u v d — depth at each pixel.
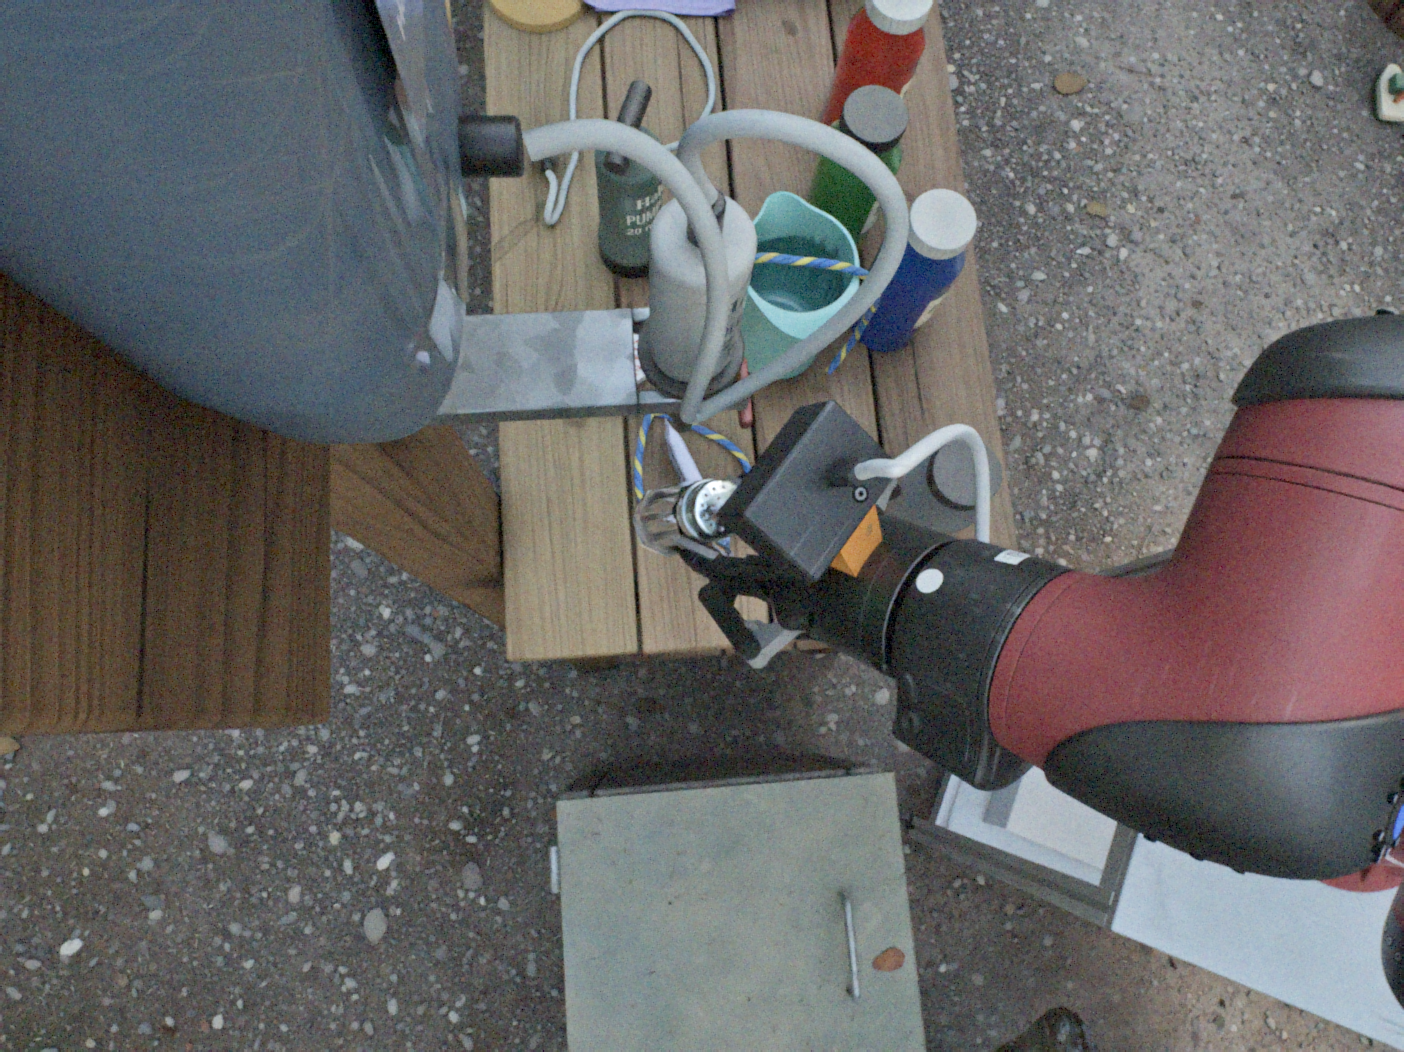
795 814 1.205
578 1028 1.138
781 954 1.171
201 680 0.235
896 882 1.197
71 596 0.183
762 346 0.873
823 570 0.371
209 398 0.200
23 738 1.599
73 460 0.187
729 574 0.484
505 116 0.267
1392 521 0.267
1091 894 0.981
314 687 0.314
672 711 1.683
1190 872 0.937
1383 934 0.663
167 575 0.221
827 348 0.976
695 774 1.341
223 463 0.255
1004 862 1.233
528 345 0.496
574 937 1.158
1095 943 1.653
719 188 1.004
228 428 0.260
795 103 1.031
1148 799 0.303
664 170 0.283
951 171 1.028
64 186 0.120
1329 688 0.272
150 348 0.172
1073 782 0.328
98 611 0.192
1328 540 0.273
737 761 1.595
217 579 0.247
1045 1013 1.624
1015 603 0.349
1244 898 0.935
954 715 0.374
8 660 0.164
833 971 1.171
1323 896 0.941
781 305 0.970
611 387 0.495
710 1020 1.150
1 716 0.162
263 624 0.275
